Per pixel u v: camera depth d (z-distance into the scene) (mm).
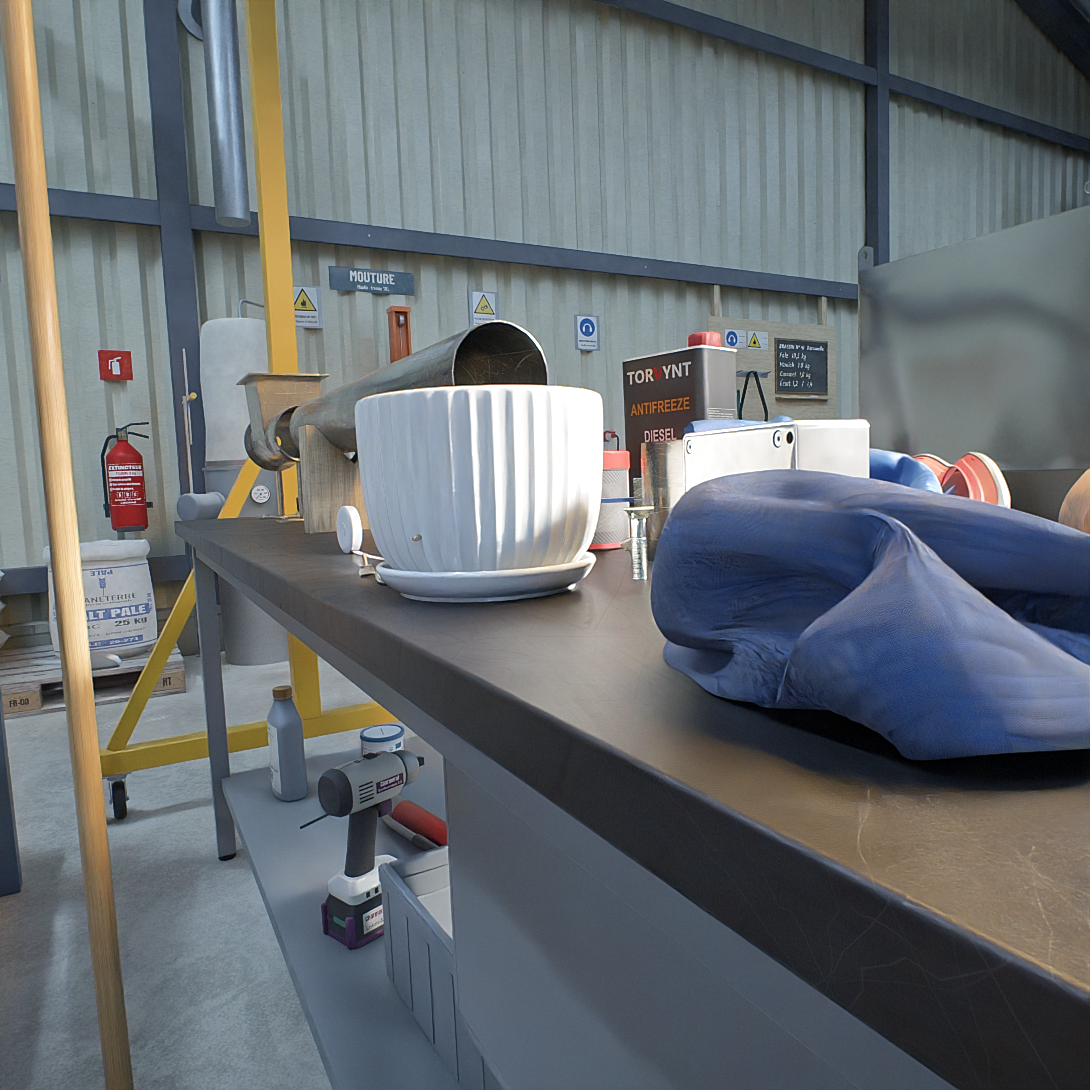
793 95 6014
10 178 3706
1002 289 2869
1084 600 275
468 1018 573
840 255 6370
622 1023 382
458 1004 591
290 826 1555
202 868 1808
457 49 4722
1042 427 2787
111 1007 755
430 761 1885
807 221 6168
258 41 2092
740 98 5802
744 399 5819
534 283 5076
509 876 487
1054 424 2749
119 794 2063
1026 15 7388
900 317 3246
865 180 6510
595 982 402
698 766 205
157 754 2092
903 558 207
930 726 190
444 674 330
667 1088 352
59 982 1403
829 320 6354
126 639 3369
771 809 177
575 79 5140
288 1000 1334
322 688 3350
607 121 5258
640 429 815
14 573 3699
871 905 144
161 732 2827
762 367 5885
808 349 6095
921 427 3204
